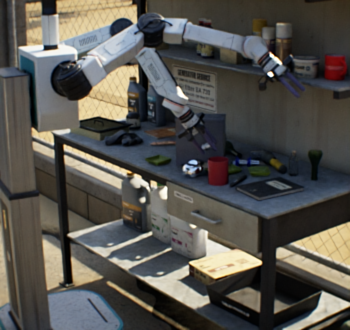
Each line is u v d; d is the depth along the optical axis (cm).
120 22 309.2
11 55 577.2
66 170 517.6
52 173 536.1
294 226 282.2
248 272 338.3
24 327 301.0
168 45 374.9
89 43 309.6
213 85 370.0
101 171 511.3
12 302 313.2
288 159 333.0
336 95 277.3
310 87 318.3
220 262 350.6
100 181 490.4
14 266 296.2
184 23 284.6
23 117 280.9
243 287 336.8
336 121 310.1
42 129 283.8
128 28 282.3
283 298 325.8
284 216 277.5
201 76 376.2
